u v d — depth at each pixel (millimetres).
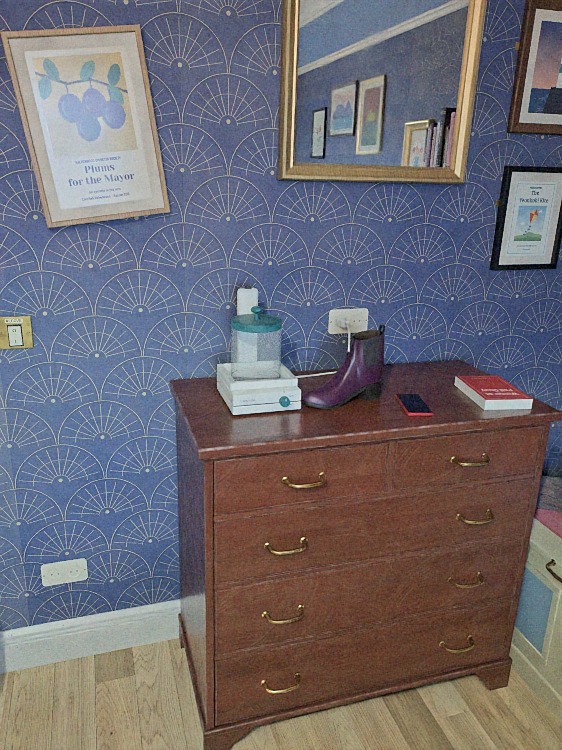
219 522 1515
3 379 1751
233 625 1631
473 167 1980
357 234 1933
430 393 1825
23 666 2041
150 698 1944
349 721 1885
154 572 2098
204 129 1702
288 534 1592
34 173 1578
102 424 1879
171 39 1609
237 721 1742
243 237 1828
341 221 1904
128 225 1721
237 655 1664
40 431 1829
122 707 1910
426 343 2136
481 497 1752
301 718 1889
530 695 2002
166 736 1818
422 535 1730
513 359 2270
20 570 1949
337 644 1763
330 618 1725
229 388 1620
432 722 1892
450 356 2183
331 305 1983
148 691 1969
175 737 1816
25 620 2010
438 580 1803
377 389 1751
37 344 1748
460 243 2052
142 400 1893
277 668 1724
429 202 1972
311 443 1501
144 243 1749
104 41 1541
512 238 2093
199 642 1735
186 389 1796
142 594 2111
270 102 1731
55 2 1511
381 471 1618
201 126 1697
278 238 1861
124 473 1951
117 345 1817
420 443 1627
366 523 1658
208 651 1631
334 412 1658
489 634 1942
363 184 1887
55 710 1895
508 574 1883
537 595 1975
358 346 1691
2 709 1895
